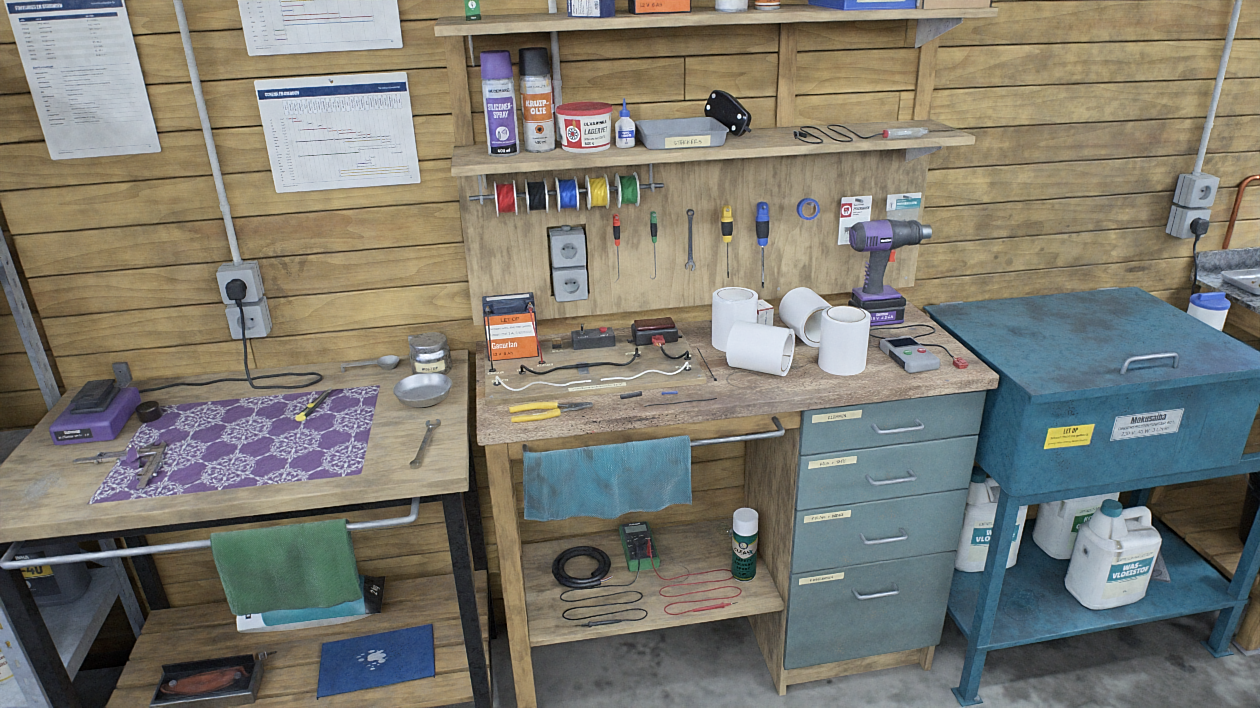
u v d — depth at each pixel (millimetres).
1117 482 1875
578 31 1766
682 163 1903
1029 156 2073
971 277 2192
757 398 1732
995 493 2250
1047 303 2124
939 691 2164
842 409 1787
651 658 2293
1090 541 2097
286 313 1916
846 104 1934
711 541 2266
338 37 1682
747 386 1779
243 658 1902
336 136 1763
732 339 1799
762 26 1827
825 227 2032
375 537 2217
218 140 1732
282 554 1478
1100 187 2145
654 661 2283
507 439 1653
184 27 1611
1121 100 2050
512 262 1933
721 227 1947
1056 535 2295
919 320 2064
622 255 1972
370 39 1694
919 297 2190
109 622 2241
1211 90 2081
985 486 2201
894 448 1857
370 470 1559
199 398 1825
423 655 1968
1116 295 2162
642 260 1987
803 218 1963
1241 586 2139
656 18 1563
